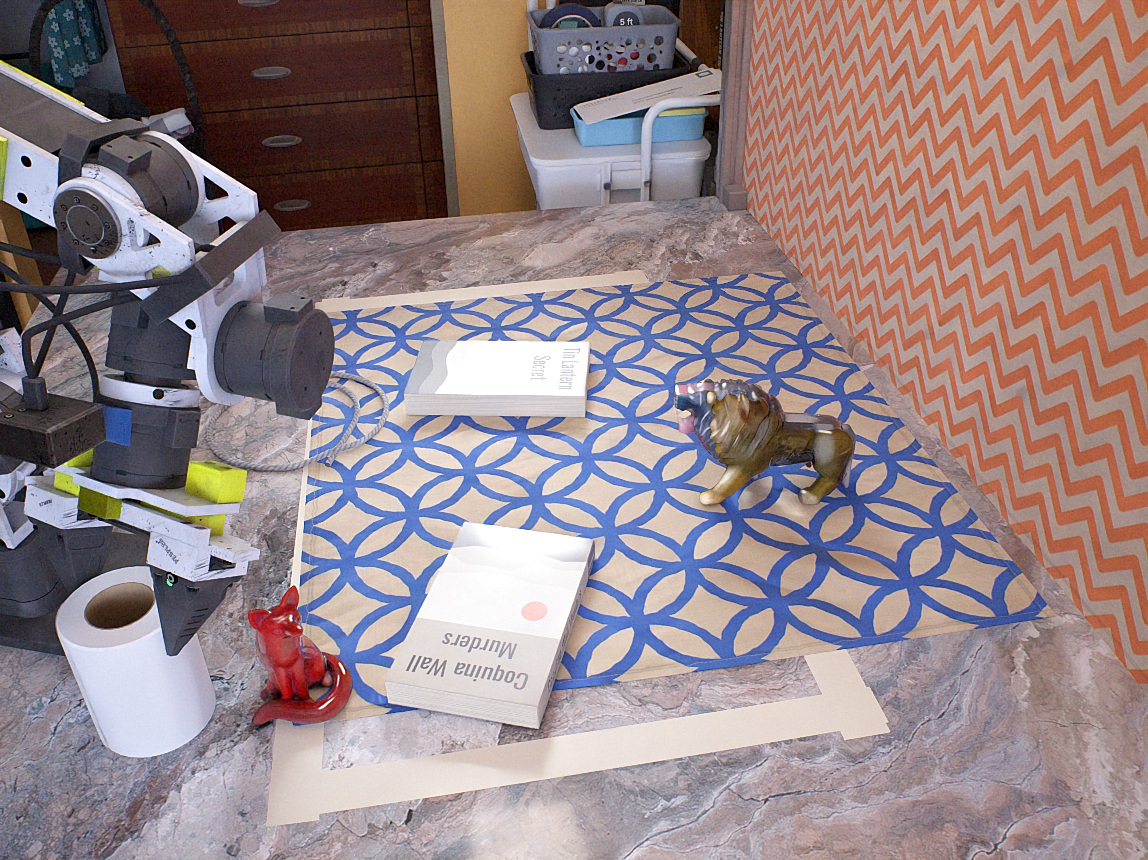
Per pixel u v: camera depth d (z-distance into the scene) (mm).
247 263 619
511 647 719
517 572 784
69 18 2908
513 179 2203
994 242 834
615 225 1406
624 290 1236
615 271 1283
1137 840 605
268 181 3098
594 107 1673
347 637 761
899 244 1002
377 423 1002
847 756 664
